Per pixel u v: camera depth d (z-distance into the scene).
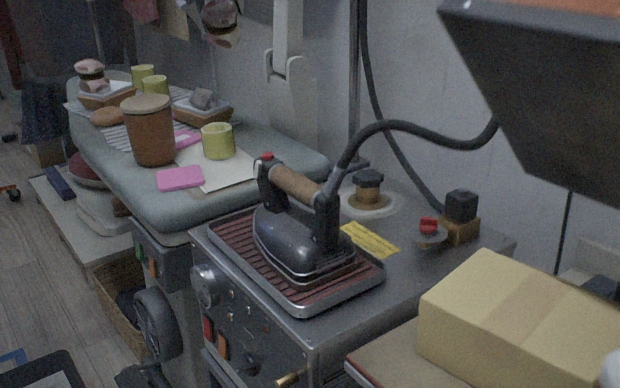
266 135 1.330
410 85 1.189
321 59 1.418
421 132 0.697
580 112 0.492
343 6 1.292
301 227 0.835
